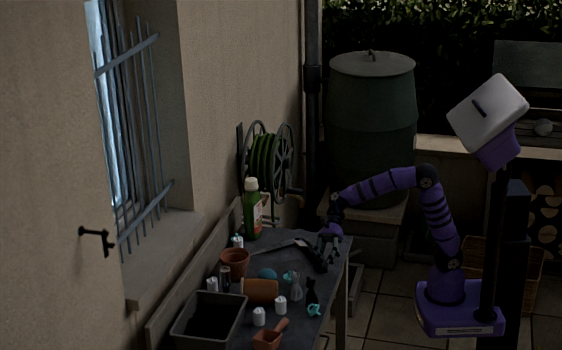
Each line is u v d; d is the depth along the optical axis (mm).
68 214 1974
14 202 1736
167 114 2724
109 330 2266
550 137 4069
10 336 1769
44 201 1858
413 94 4116
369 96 3985
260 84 3570
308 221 4738
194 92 2761
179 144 2764
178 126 2733
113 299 2273
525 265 2804
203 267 2777
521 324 3875
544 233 4201
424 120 5059
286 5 3896
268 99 3728
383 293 4162
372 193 2730
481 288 2762
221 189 3156
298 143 4438
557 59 3995
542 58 4016
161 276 2502
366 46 4995
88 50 1997
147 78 2684
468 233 4729
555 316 3932
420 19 4662
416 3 4652
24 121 1746
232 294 2579
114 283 2270
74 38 1924
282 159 3294
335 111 4118
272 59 3732
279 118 3965
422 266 4399
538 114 4293
